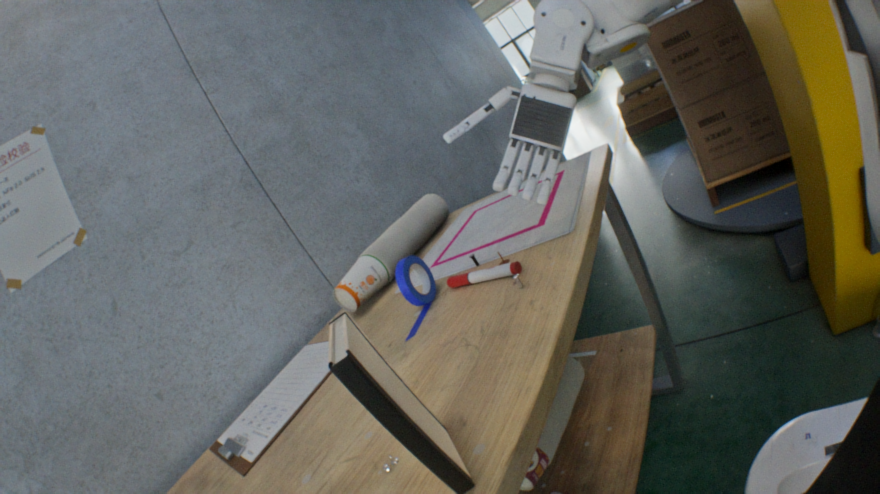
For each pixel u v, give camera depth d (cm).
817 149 51.7
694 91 126.9
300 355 72.1
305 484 32.4
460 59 183.6
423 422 24.4
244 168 83.1
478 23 222.3
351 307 74.6
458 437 28.7
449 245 80.7
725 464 62.6
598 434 70.2
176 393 56.7
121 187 59.0
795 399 60.3
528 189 47.2
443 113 154.2
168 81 71.6
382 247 81.6
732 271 116.2
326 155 103.2
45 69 45.9
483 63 203.2
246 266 77.1
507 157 50.2
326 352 65.0
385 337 57.1
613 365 85.8
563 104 47.3
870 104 9.2
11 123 39.2
